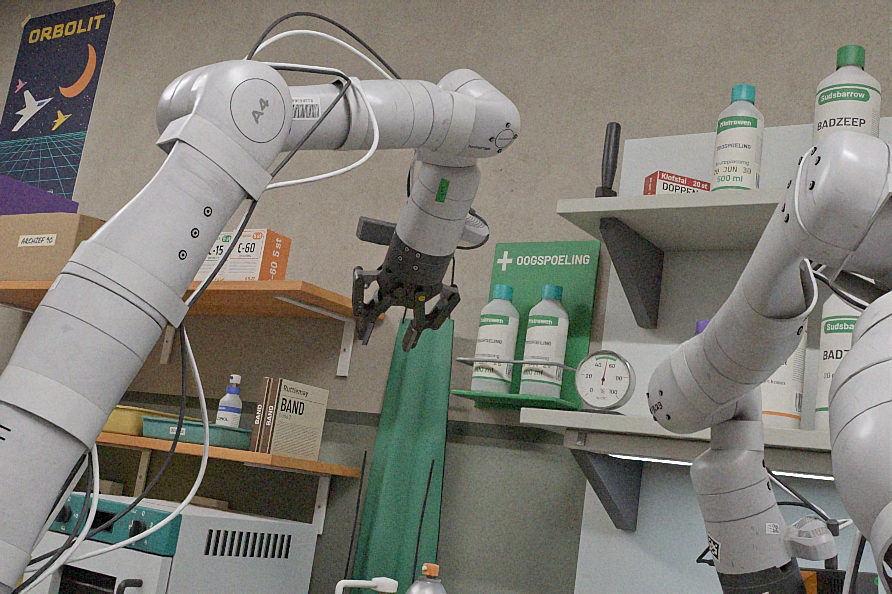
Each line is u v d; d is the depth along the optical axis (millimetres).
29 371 752
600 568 1589
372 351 1950
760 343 822
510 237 1836
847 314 1266
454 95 1043
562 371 1666
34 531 741
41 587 1668
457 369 1831
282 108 873
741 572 940
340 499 1907
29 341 767
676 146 1693
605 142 1615
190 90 855
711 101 1680
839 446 535
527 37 1925
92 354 767
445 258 1188
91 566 1614
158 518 1559
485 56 1970
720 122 1486
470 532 1736
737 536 939
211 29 2466
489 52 1967
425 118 1019
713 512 952
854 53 1410
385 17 2147
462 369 1825
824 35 1599
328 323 2029
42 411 743
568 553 1628
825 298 1498
